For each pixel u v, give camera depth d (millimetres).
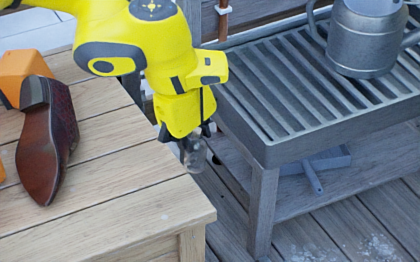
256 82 2150
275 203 2228
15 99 1815
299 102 2020
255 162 1984
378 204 2413
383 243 2319
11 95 1807
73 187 1694
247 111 1993
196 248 1757
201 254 1785
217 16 2092
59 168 1637
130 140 1785
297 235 2334
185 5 1994
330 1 2377
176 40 1331
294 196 2245
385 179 2290
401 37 2015
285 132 1954
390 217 2381
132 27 1310
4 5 1353
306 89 2054
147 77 1413
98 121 1823
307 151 1969
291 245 2311
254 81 2153
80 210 1661
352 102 2102
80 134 1796
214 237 2327
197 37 2092
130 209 1656
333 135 1968
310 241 2321
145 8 1312
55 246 1594
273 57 2218
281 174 2288
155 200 1672
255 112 1984
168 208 1658
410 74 2092
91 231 1618
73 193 1683
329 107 1998
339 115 1979
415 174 2493
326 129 1935
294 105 2093
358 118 1961
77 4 1409
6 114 1836
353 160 2336
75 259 1574
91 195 1680
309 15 2007
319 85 2144
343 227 2355
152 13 1304
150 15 1300
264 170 1966
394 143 2382
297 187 2267
